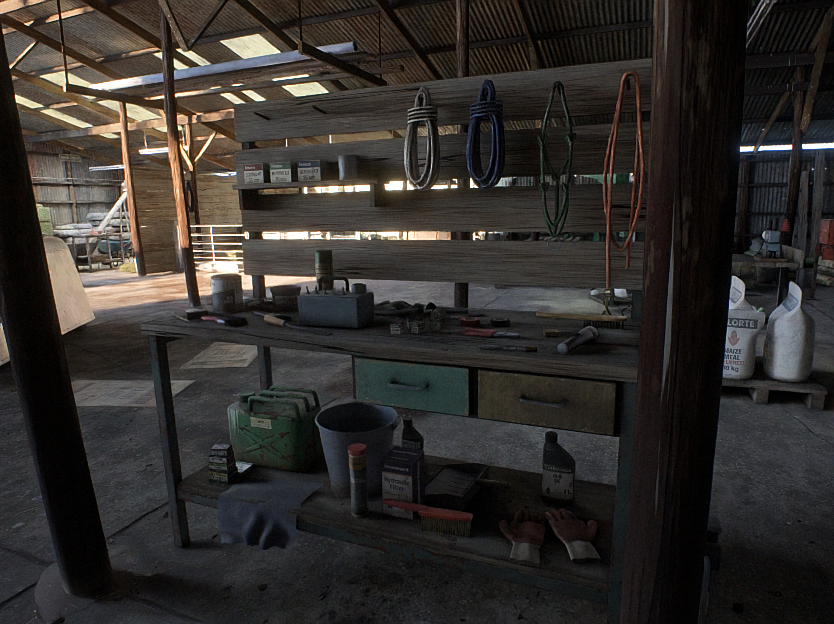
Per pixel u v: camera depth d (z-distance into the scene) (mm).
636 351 1357
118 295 8168
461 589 1736
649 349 939
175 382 3909
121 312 6745
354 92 1937
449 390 1417
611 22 7268
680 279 883
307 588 1751
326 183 1938
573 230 1739
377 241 2013
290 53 6281
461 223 1877
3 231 1451
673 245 880
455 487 1867
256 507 1782
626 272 1701
